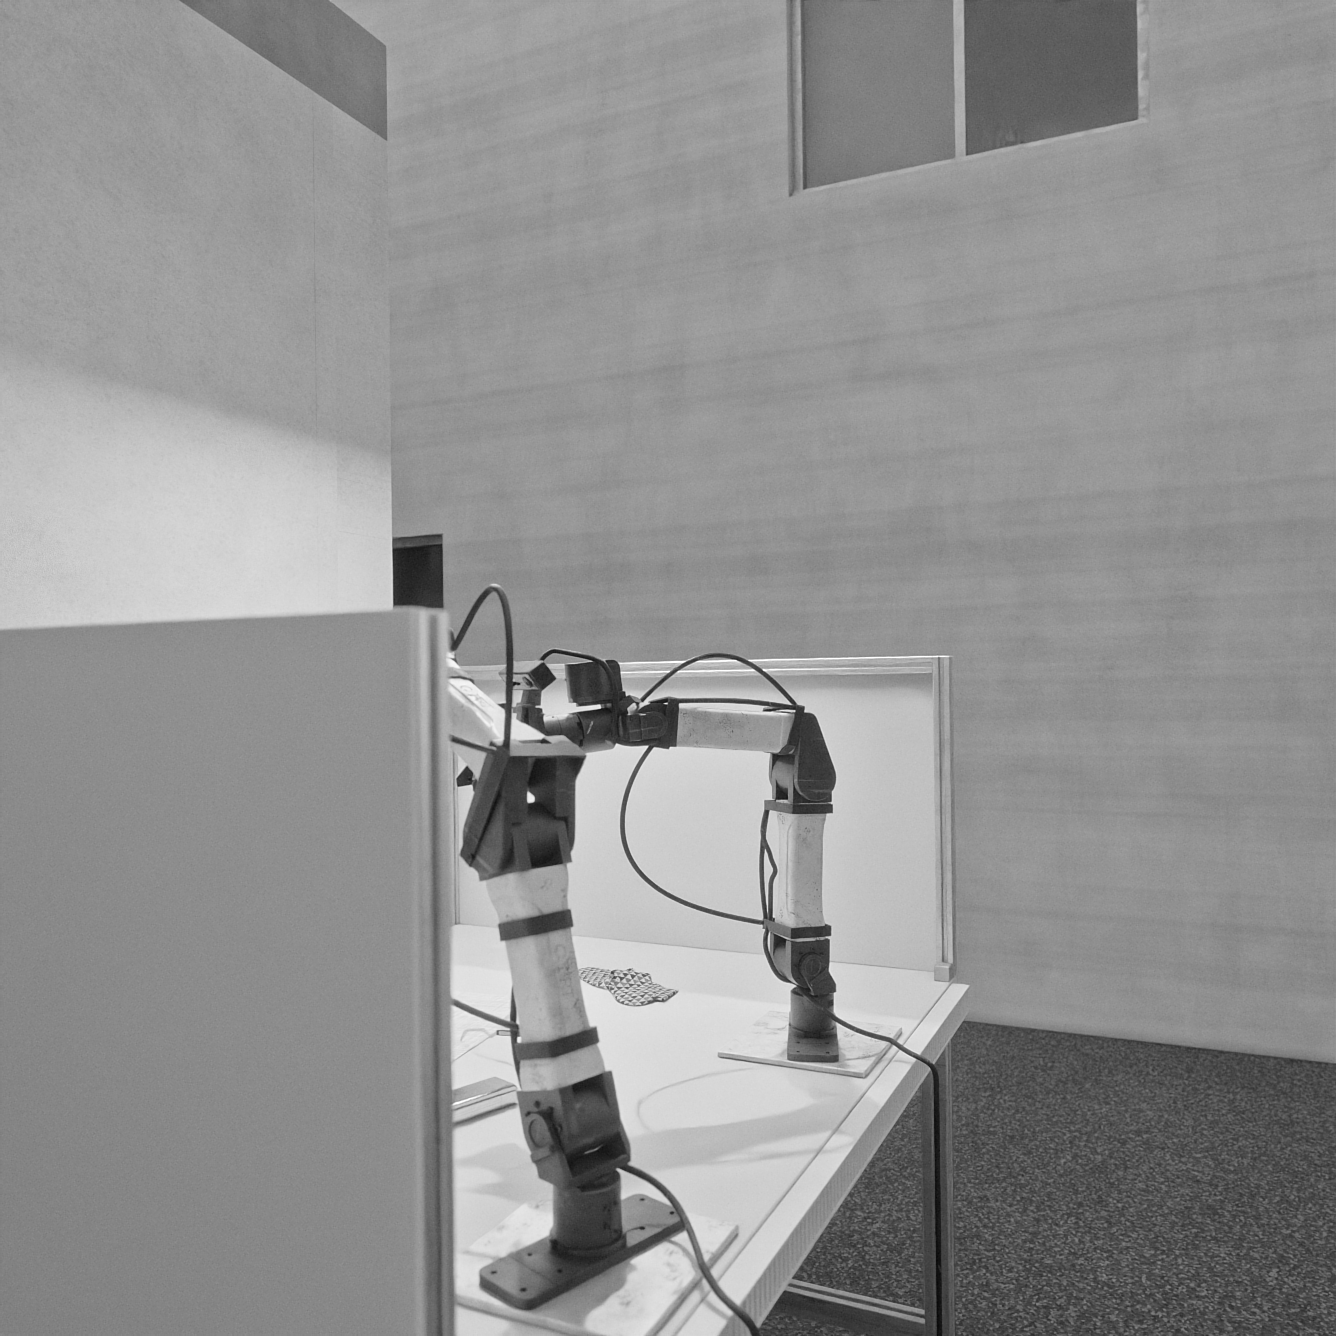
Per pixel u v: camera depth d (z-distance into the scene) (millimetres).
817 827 1560
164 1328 679
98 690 704
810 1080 1441
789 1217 1079
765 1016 1690
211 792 661
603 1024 1689
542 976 1002
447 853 624
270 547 2185
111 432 1862
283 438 2221
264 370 2177
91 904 707
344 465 2383
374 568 2467
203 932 664
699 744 1497
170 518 1969
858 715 2028
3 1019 745
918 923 1981
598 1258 962
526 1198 1119
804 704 2073
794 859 1551
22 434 1718
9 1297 743
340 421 2373
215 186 2071
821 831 1563
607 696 1450
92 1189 707
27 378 1727
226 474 2086
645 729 1448
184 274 2004
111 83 1871
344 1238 617
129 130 1902
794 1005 1569
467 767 1427
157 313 1949
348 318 2400
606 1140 1006
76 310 1806
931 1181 1919
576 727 1430
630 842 2233
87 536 1819
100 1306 704
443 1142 619
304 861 629
